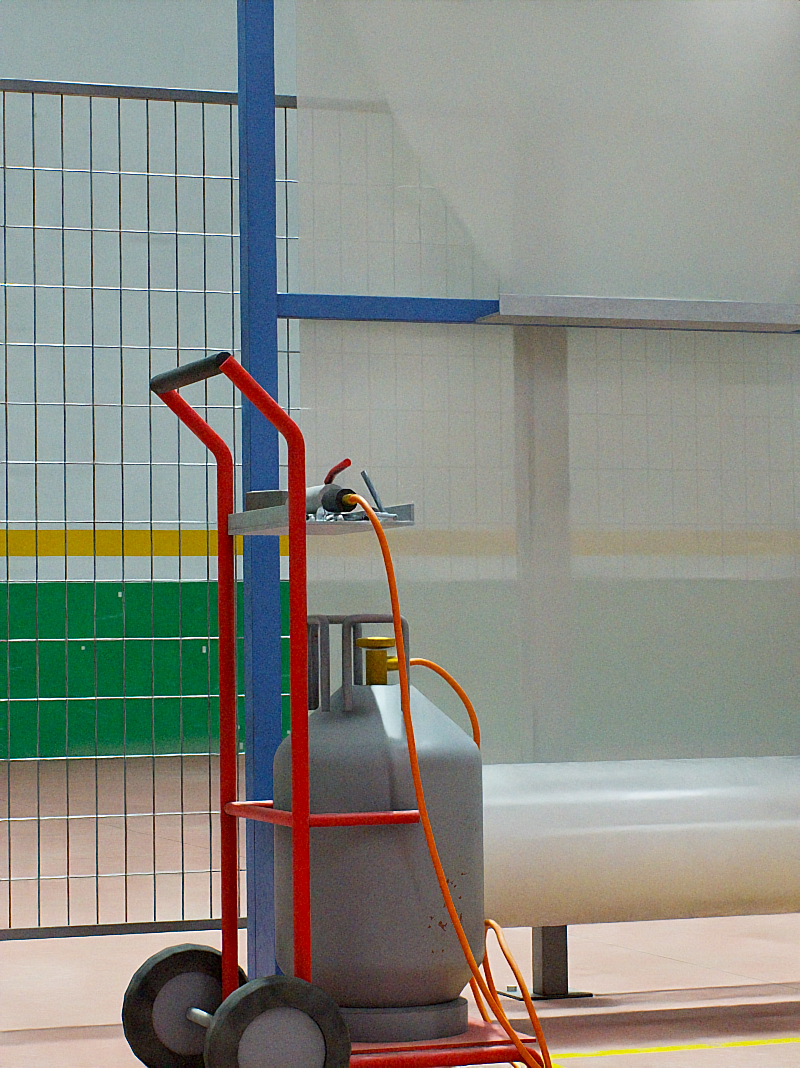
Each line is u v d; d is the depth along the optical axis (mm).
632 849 4457
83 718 15474
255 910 4463
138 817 10188
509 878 4389
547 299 4577
